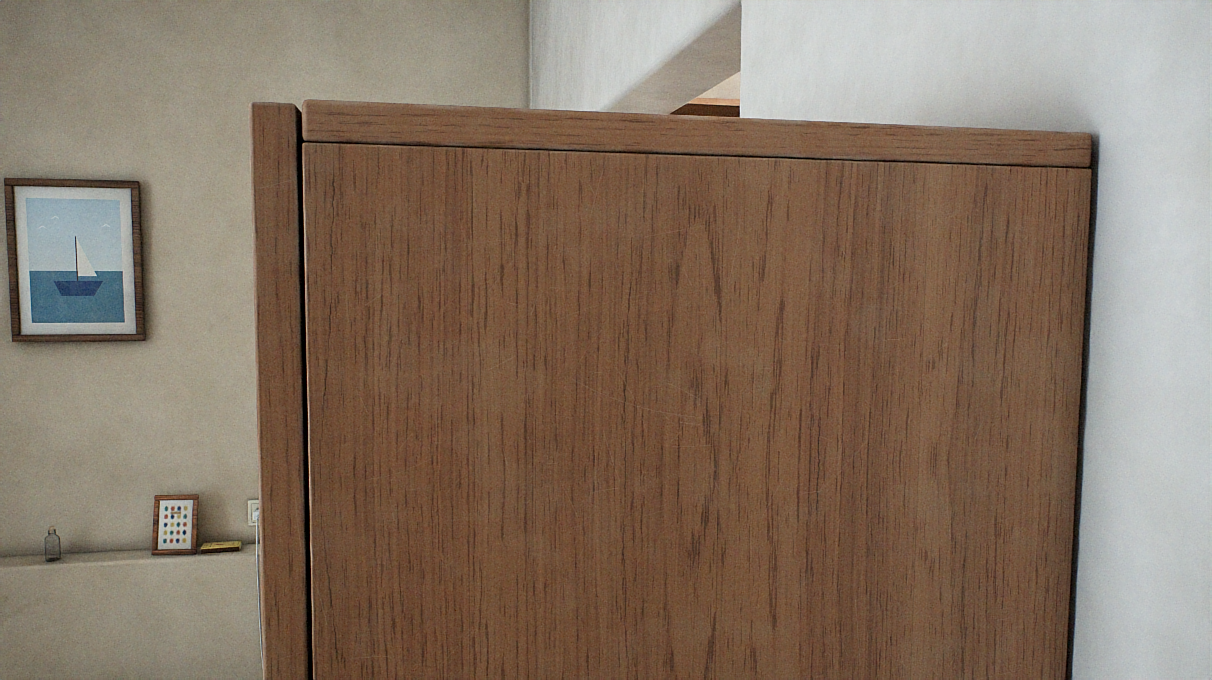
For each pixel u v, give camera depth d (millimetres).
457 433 428
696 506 456
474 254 423
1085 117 496
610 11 1739
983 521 490
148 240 2789
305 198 406
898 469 477
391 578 428
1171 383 441
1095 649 493
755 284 452
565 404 438
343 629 425
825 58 815
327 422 416
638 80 1544
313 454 416
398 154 412
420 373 423
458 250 421
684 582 458
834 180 456
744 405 456
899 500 479
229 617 2816
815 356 462
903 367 473
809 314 459
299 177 411
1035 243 482
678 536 455
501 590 439
